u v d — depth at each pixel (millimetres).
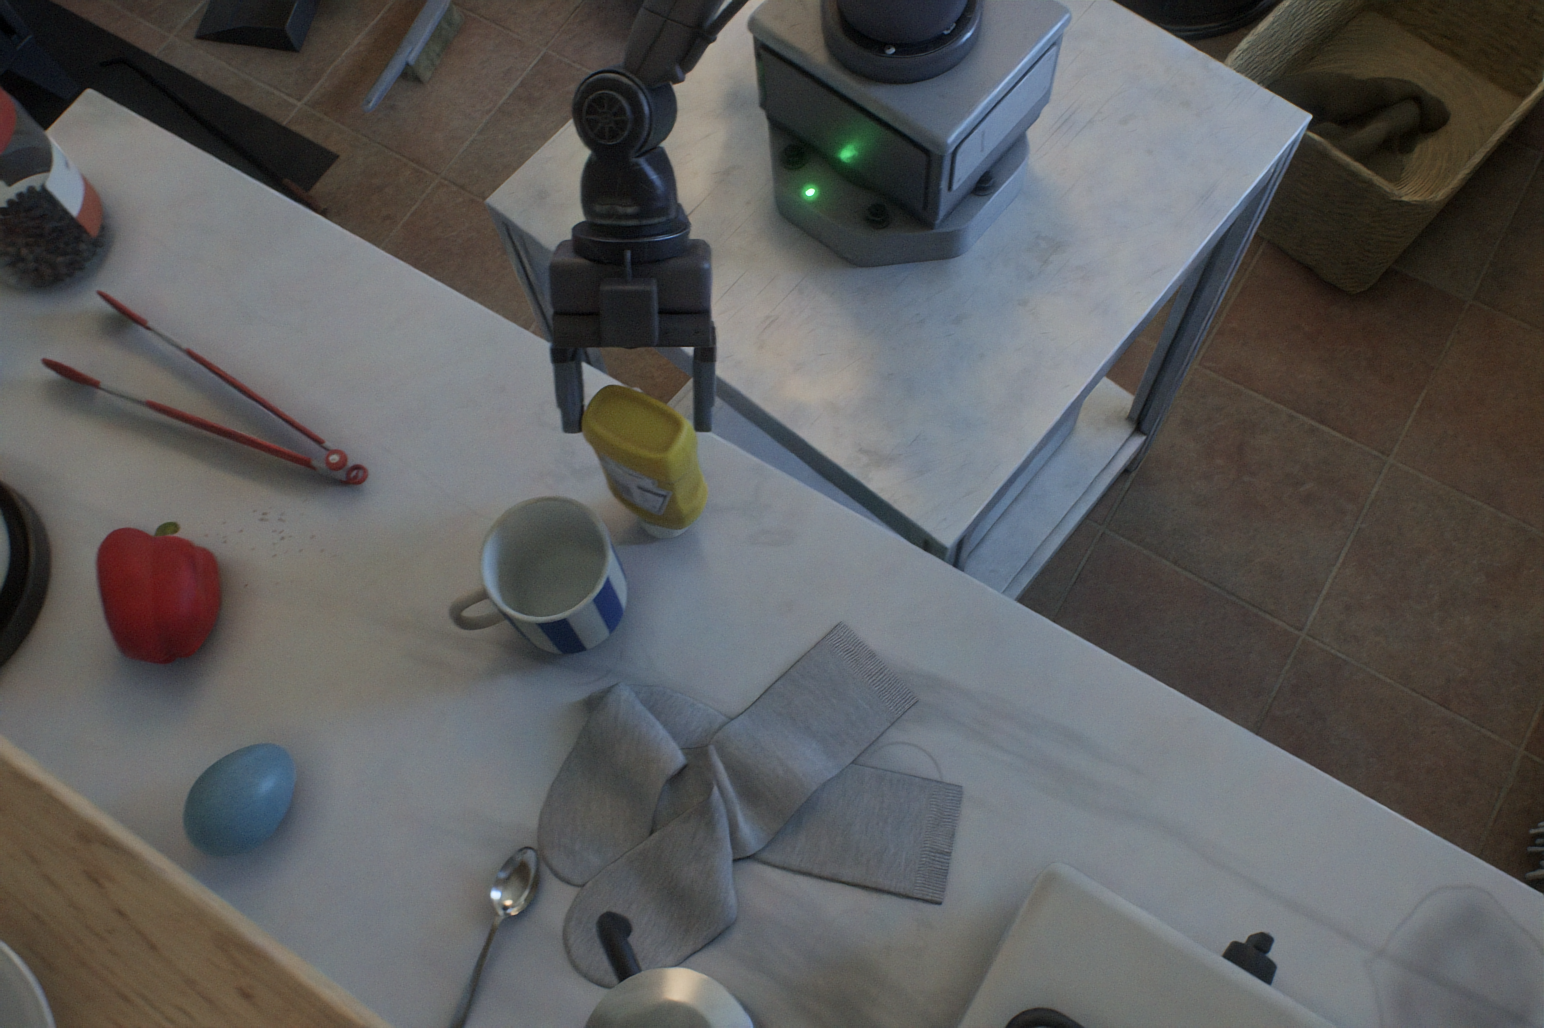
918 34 994
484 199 2141
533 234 1206
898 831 836
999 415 1108
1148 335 1972
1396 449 1880
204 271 1034
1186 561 1836
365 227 2134
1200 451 1897
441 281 2086
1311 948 799
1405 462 1871
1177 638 1796
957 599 895
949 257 1165
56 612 933
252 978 423
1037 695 867
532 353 988
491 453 959
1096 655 875
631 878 837
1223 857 822
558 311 767
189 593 872
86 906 435
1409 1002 784
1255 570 1825
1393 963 793
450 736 882
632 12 2267
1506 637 1768
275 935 840
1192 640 1794
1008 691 869
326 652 909
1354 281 1946
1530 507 1834
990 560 1696
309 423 978
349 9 2310
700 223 1199
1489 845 1671
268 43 2273
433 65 2246
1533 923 796
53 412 995
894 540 914
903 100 1020
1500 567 1805
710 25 702
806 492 932
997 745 856
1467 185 2034
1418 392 1910
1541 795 1689
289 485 959
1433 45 2123
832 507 926
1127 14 1257
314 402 984
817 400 1124
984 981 742
